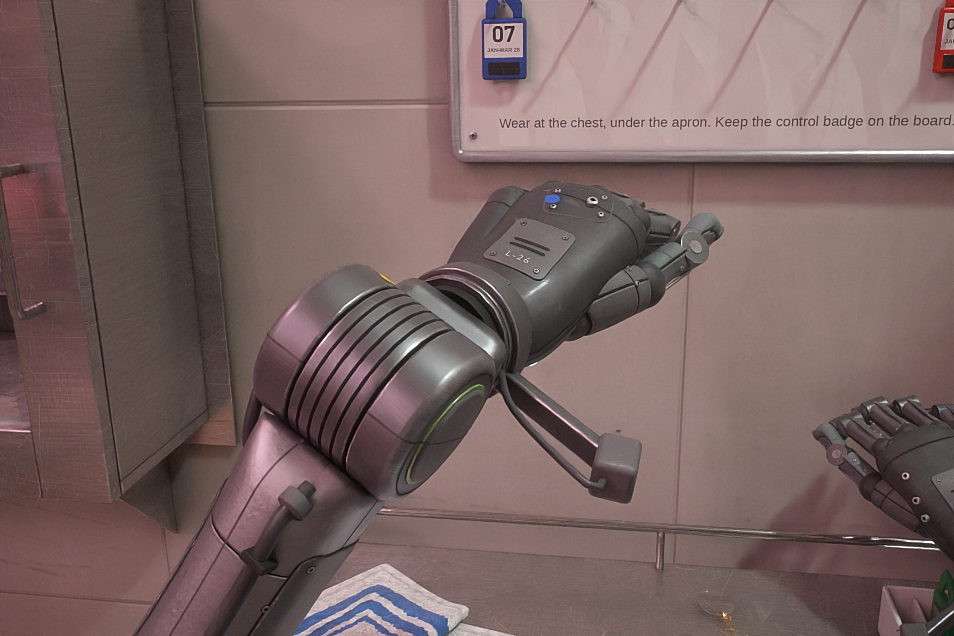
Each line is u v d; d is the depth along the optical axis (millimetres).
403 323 343
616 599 850
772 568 971
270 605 354
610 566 905
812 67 812
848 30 799
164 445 924
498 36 836
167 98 909
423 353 335
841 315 884
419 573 899
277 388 345
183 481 1058
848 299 878
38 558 1124
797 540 864
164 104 903
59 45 736
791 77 817
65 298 777
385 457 327
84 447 817
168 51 908
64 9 740
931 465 733
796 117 826
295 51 896
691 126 843
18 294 746
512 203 499
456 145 880
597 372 940
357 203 930
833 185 851
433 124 895
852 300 878
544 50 845
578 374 944
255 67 907
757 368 912
